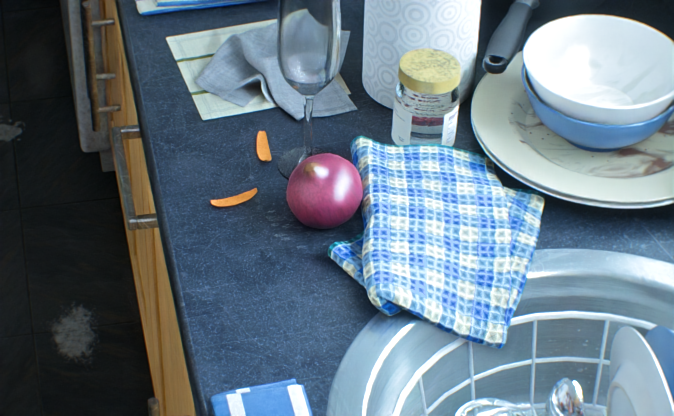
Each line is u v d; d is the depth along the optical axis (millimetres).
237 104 1734
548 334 1588
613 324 1575
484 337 1507
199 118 1719
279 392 1402
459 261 1529
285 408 1390
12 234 2975
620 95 1688
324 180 1549
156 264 2140
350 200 1555
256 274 1538
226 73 1773
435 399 1575
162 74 1778
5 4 3553
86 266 2913
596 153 1663
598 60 1707
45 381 2696
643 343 1383
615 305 1562
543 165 1624
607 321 1551
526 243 1554
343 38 1834
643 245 1578
